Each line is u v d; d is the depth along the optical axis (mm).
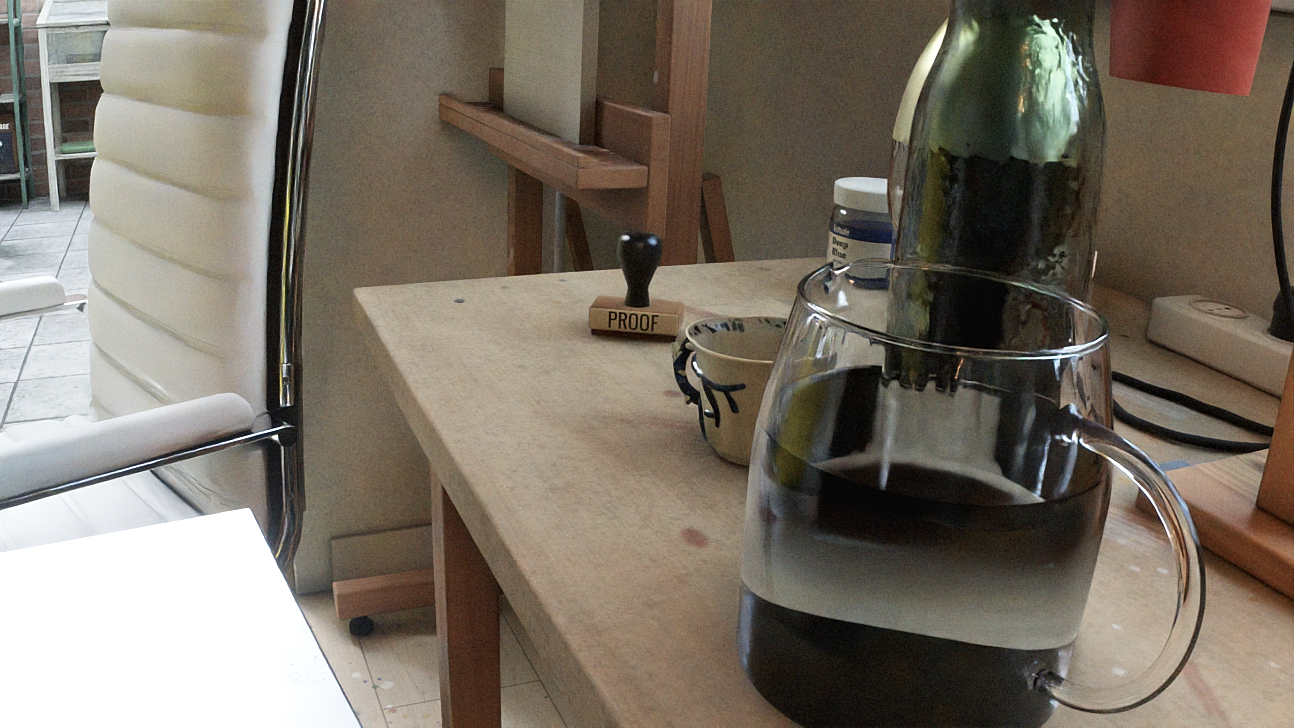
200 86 996
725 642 409
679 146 1097
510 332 749
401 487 1841
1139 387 699
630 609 428
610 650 401
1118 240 968
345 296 1693
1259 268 826
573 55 1179
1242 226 837
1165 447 609
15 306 1274
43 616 478
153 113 1068
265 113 979
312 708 435
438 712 1555
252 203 996
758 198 1584
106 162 1185
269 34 964
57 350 2922
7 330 3072
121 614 487
